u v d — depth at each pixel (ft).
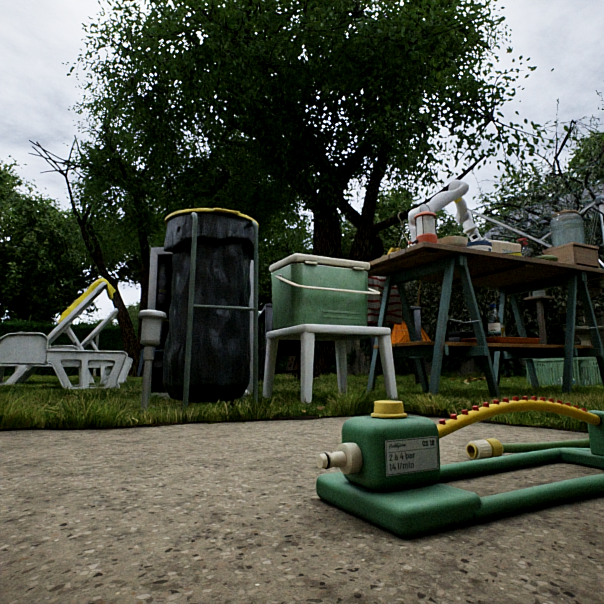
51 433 3.749
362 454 1.568
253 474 2.245
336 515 1.590
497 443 2.564
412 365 32.203
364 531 1.425
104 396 7.800
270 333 7.112
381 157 26.782
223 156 38.326
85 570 1.155
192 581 1.083
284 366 51.428
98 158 37.316
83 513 1.612
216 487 1.993
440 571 1.125
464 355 7.679
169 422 4.496
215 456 2.732
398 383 13.281
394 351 8.069
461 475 2.092
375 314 9.143
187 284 5.885
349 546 1.301
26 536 1.408
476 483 2.011
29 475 2.214
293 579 1.092
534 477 2.095
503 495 1.562
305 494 1.870
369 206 26.860
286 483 2.058
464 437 3.413
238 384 5.821
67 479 2.128
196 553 1.254
